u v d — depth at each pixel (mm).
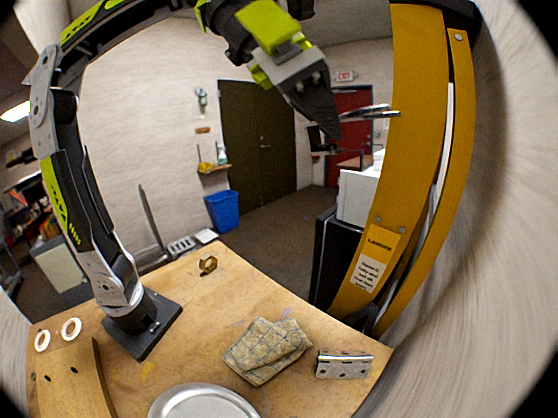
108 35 104
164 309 284
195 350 225
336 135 140
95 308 262
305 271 1666
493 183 97
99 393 90
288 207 3007
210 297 336
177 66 1555
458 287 127
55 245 797
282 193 3415
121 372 152
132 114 1432
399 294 230
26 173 2111
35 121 79
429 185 172
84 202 162
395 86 161
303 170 3683
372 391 176
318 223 913
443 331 108
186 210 2201
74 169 145
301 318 282
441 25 73
